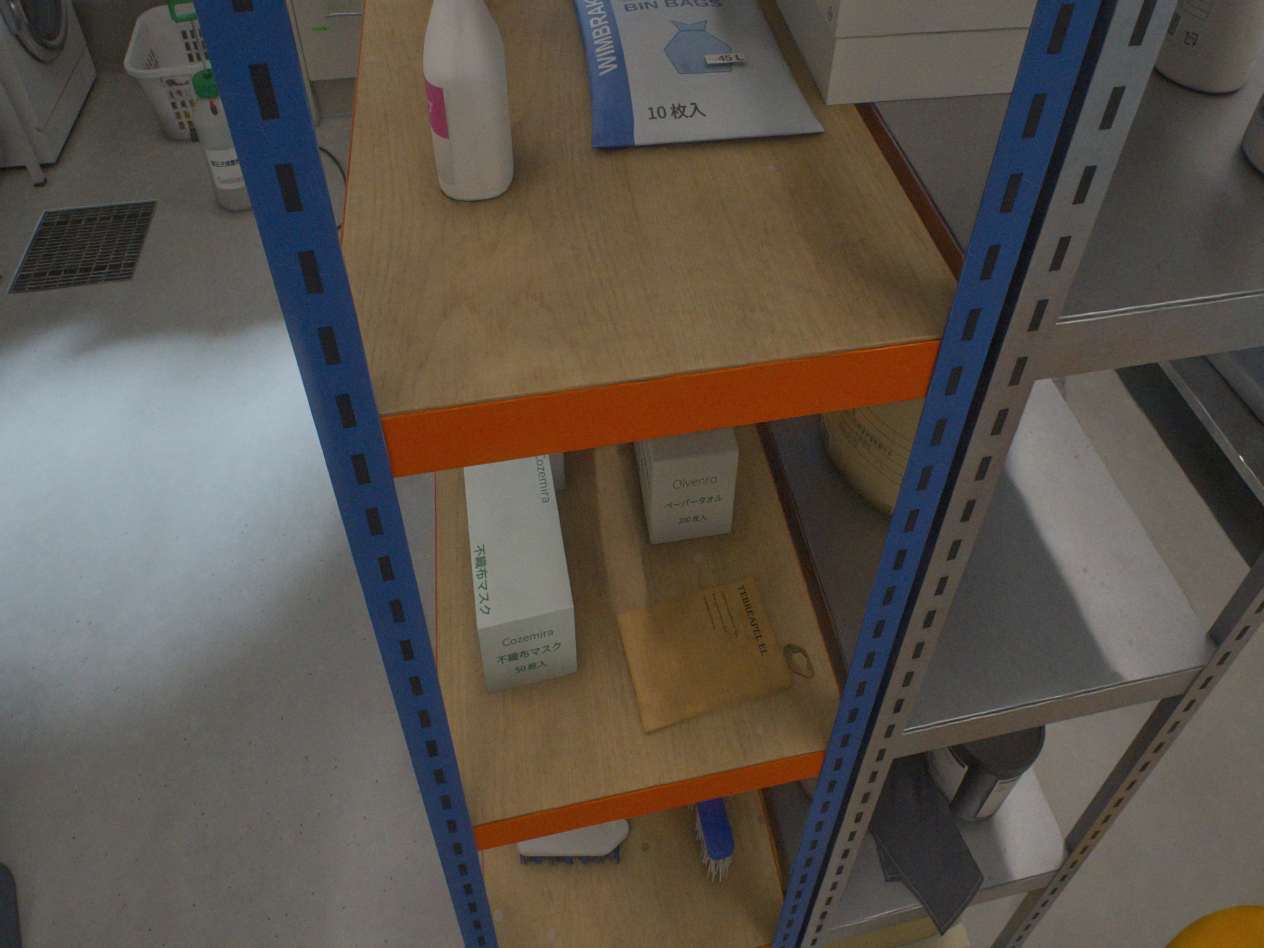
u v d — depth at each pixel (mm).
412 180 651
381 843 1813
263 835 1816
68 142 3391
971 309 548
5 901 1706
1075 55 454
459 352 538
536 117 712
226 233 3068
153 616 2124
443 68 578
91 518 2298
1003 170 488
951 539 695
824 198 653
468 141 606
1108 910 1776
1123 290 596
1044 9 434
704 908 1217
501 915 1203
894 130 717
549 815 836
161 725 1956
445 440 525
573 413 533
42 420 2504
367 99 721
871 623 745
